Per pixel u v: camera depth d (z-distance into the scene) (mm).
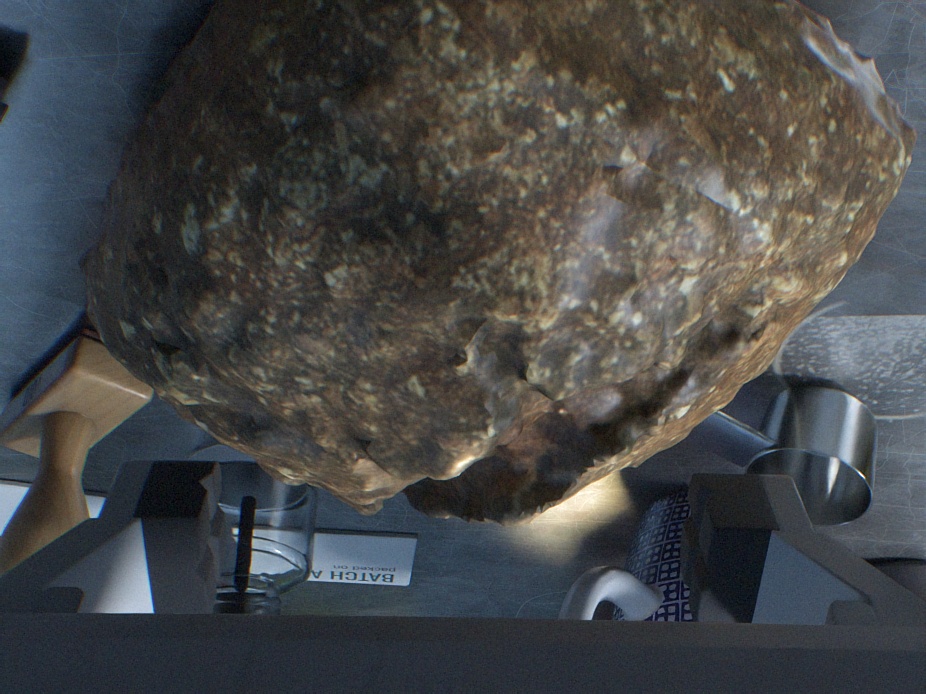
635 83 184
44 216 279
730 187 199
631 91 184
